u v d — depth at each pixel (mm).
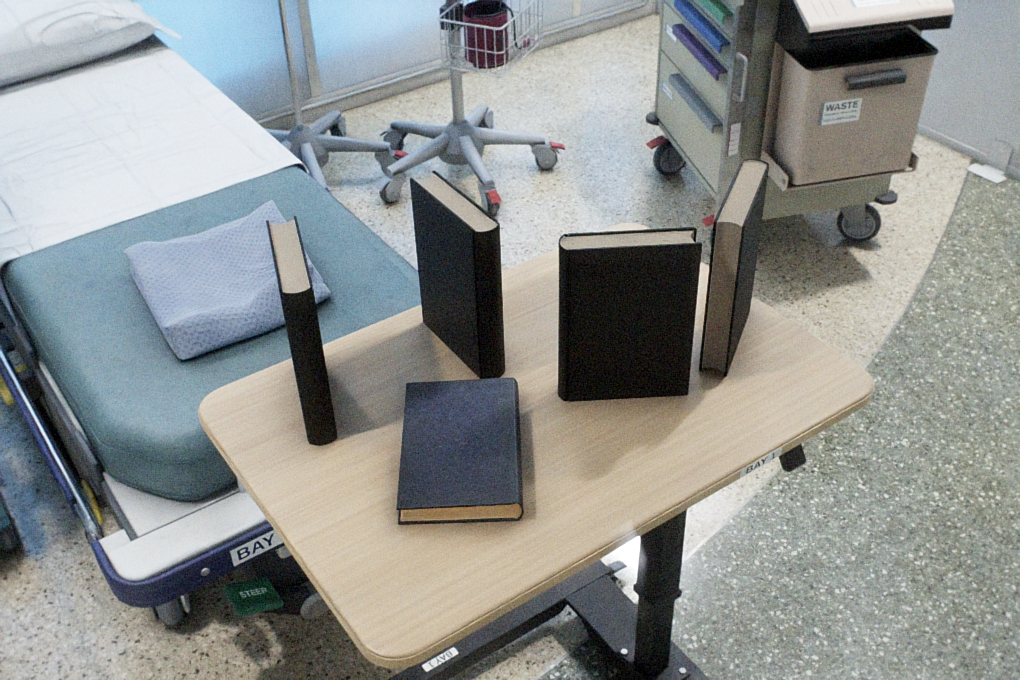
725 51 2952
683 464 1348
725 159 2923
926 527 2409
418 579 1220
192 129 2548
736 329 1472
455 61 3327
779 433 1387
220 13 3624
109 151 2475
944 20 2676
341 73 3995
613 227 1773
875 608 2244
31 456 2667
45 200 2313
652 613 1924
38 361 2102
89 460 1845
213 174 2380
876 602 2255
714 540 2397
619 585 2308
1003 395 2740
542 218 3449
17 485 2590
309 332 1286
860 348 2900
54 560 2406
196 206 2282
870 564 2333
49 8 2764
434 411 1394
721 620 2231
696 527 2428
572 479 1334
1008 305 3029
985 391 2753
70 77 2791
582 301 1346
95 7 2798
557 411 1431
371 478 1345
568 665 2158
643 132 3875
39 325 1996
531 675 2142
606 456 1363
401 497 1279
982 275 3143
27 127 2580
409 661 1147
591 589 2205
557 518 1285
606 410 1430
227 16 3643
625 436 1390
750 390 1452
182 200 2297
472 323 1442
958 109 3647
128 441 1749
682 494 1309
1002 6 3381
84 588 2343
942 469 2546
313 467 1363
